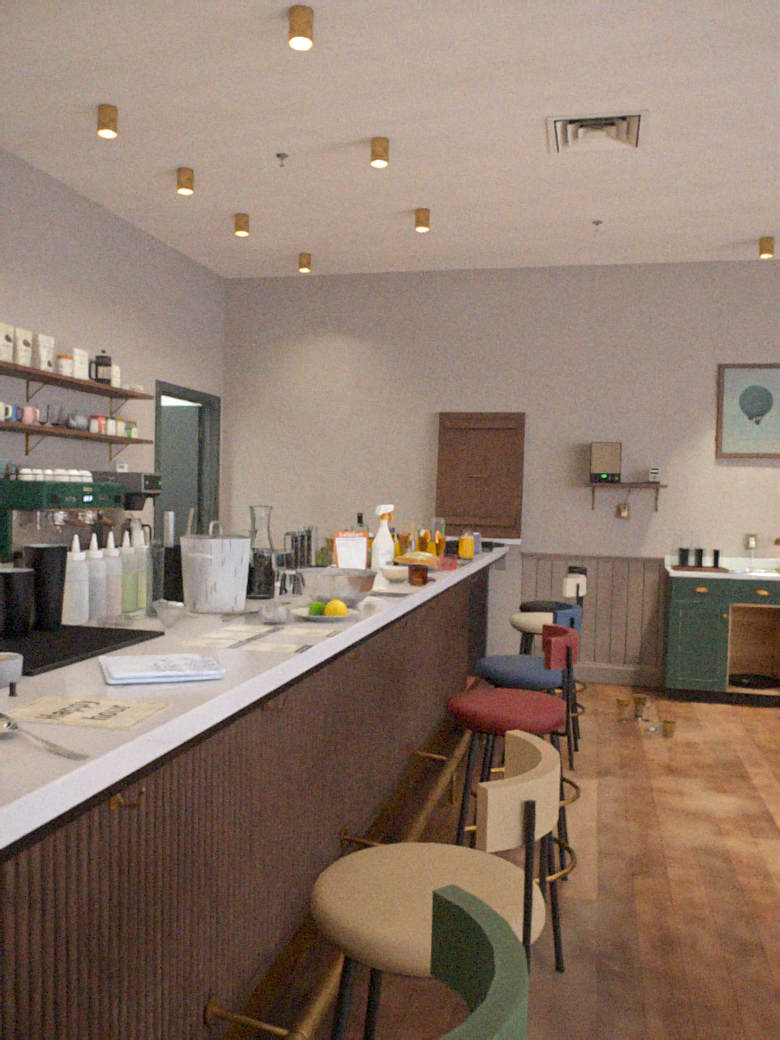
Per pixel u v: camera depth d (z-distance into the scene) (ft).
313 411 23.428
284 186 16.575
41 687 4.465
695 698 20.035
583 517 21.863
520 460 21.799
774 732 17.364
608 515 21.720
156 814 5.494
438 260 21.591
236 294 23.846
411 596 8.934
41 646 5.511
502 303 22.178
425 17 10.534
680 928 9.278
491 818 4.023
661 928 9.272
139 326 19.559
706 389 21.095
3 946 4.066
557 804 4.436
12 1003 4.107
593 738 16.704
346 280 23.113
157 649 5.618
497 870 4.818
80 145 14.731
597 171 15.417
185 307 21.695
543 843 4.869
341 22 10.691
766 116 12.976
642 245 19.850
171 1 10.283
